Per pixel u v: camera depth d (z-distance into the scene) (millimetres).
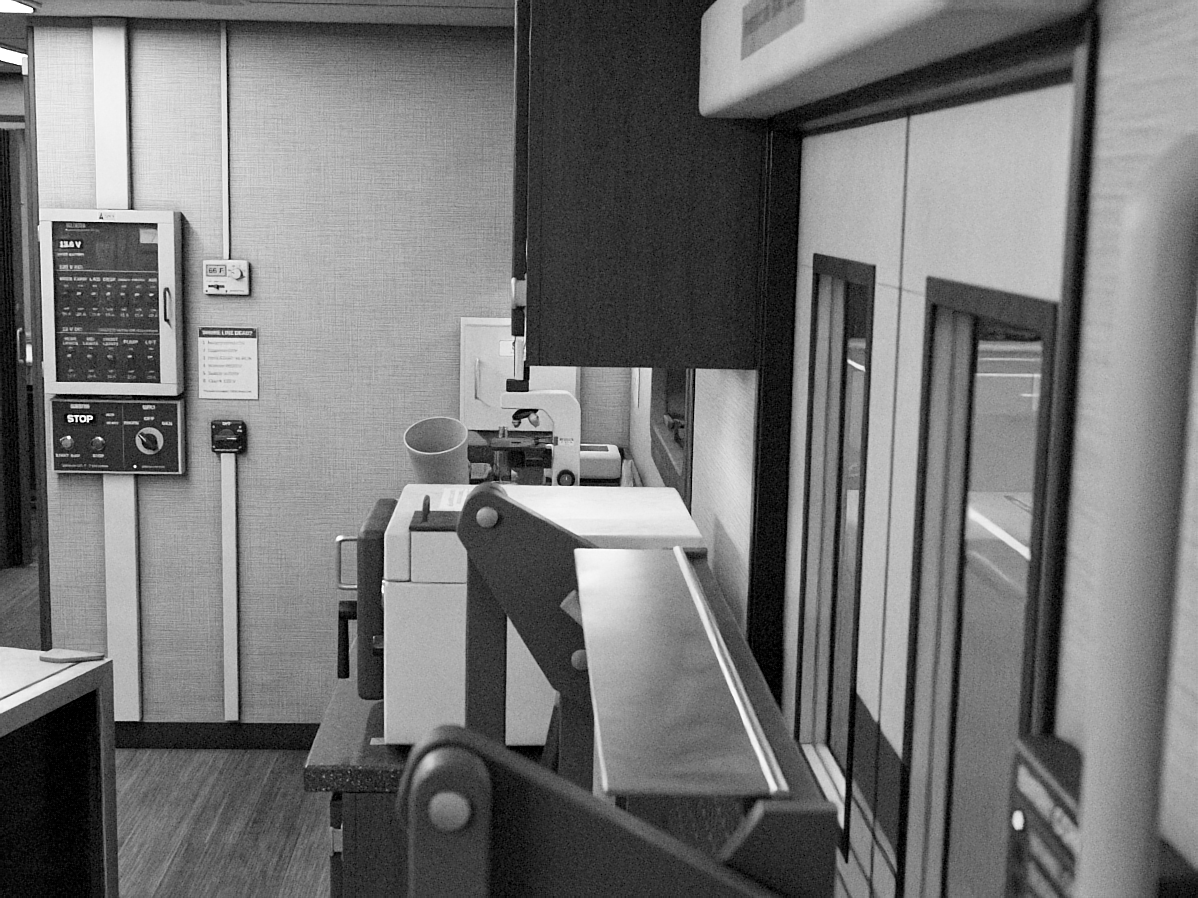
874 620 1625
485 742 1111
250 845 4267
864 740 1663
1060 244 1074
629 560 1916
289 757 4936
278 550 4911
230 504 4856
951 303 1336
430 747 1090
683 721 1330
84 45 4669
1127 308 645
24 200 9644
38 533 4995
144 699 4965
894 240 1560
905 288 1512
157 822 4408
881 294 1614
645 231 2198
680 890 1111
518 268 2217
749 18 1630
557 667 2037
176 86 4696
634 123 2176
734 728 1315
